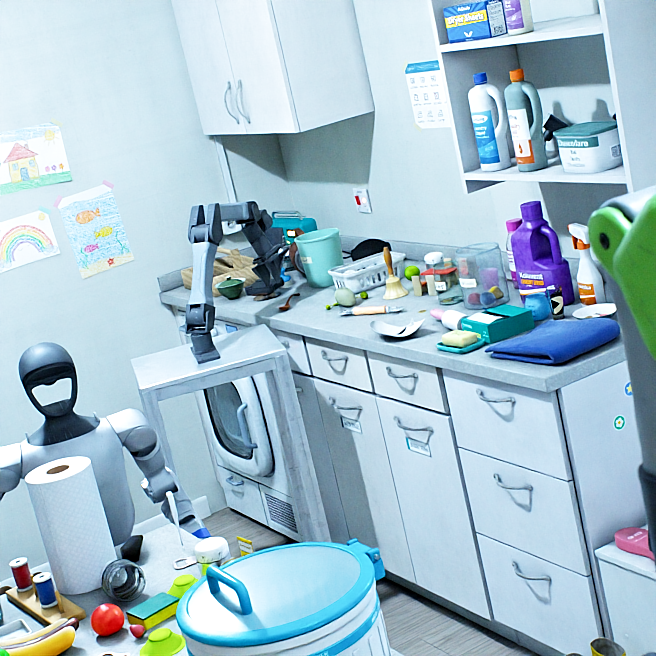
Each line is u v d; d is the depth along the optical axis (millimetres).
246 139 5273
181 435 5268
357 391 4090
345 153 4947
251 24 4564
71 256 4966
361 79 4644
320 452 4438
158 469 3016
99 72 4947
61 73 4877
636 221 705
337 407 4152
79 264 4982
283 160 5364
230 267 5131
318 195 5214
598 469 3333
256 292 4635
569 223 3998
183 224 5176
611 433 3342
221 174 5234
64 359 2794
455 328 3713
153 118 5070
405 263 4721
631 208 756
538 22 3810
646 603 3235
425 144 4496
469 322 3642
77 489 2562
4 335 4873
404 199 4708
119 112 5000
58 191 4916
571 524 3357
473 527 3778
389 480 4091
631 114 3262
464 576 3889
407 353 3720
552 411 3273
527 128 3655
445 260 4355
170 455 4015
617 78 3228
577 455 3294
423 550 4048
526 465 3441
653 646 3267
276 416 4410
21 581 2624
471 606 3910
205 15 4825
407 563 4162
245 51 4658
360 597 1710
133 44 5001
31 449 2835
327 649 1680
